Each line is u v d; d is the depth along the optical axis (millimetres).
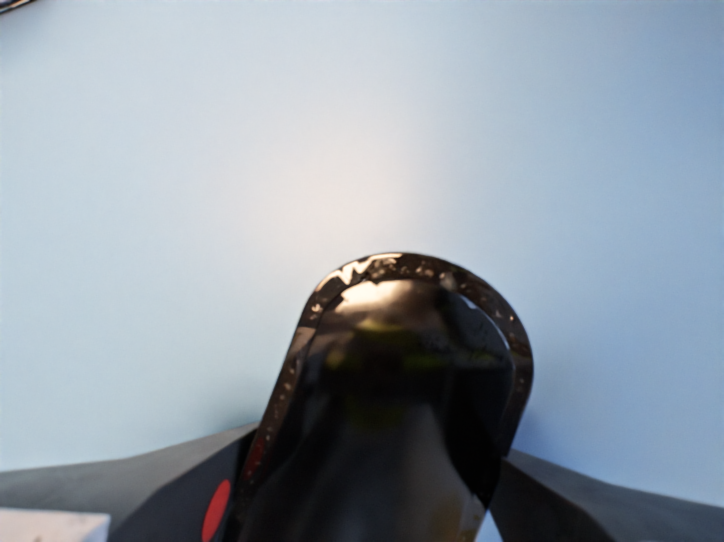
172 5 100
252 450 66
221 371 98
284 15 99
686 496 93
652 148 94
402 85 97
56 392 100
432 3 97
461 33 97
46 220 101
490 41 97
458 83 97
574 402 94
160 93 100
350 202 97
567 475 55
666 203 94
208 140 99
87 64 101
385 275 66
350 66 98
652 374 93
